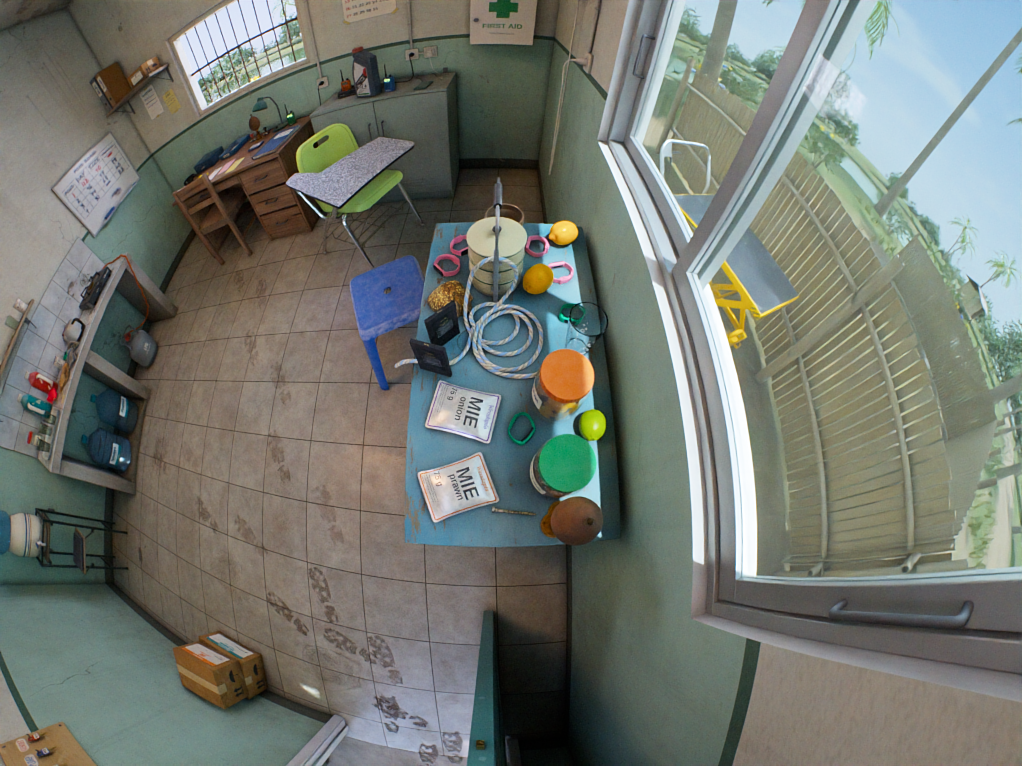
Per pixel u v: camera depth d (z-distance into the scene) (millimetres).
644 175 720
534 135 1979
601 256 925
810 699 97
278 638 966
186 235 1879
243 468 1308
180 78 609
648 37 440
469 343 828
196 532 1096
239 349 1568
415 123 1471
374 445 1437
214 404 1417
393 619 1129
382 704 909
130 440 1156
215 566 1047
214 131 1206
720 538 404
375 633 1087
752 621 264
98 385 937
